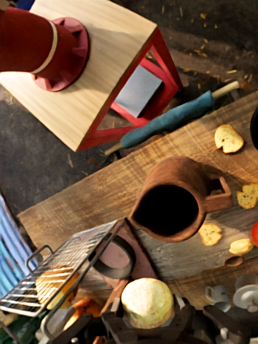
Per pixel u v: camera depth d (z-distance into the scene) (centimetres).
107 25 38.7
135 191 48.2
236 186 40.1
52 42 34.0
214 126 38.7
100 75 42.4
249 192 39.0
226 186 28.2
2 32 22.1
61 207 57.8
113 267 55.5
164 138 42.8
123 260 53.5
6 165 185.4
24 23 26.8
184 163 33.6
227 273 45.7
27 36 28.1
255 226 36.8
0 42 22.7
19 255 191.7
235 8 90.4
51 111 49.1
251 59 96.8
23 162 174.9
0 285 160.1
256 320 137.4
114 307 16.0
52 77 43.4
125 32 38.0
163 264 51.2
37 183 174.8
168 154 43.4
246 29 92.4
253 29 90.9
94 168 149.7
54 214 59.7
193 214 33.6
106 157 144.0
